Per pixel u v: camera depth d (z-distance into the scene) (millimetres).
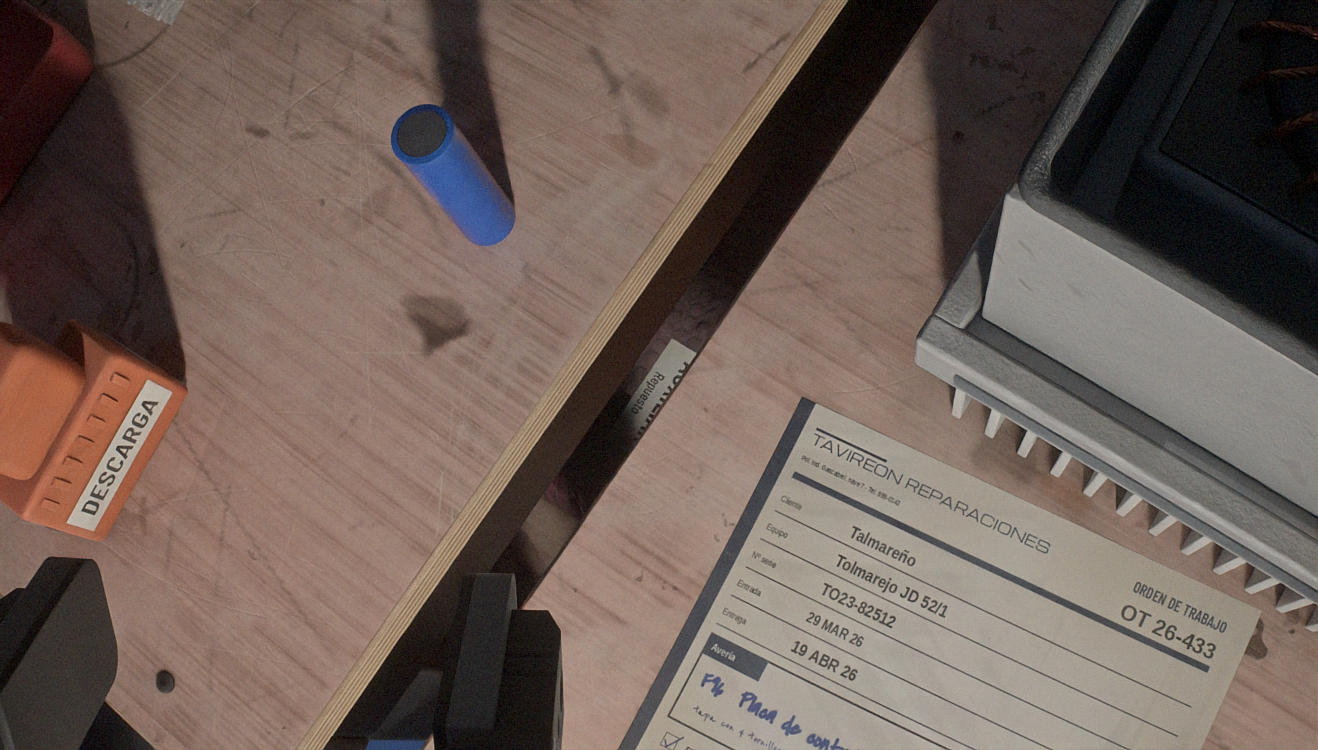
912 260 393
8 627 164
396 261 421
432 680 551
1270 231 260
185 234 439
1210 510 279
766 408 387
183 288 433
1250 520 276
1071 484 366
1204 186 265
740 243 874
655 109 422
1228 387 246
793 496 378
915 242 394
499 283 413
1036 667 352
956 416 376
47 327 439
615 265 408
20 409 345
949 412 378
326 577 395
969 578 363
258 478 408
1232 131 265
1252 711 337
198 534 406
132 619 401
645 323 454
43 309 441
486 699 155
